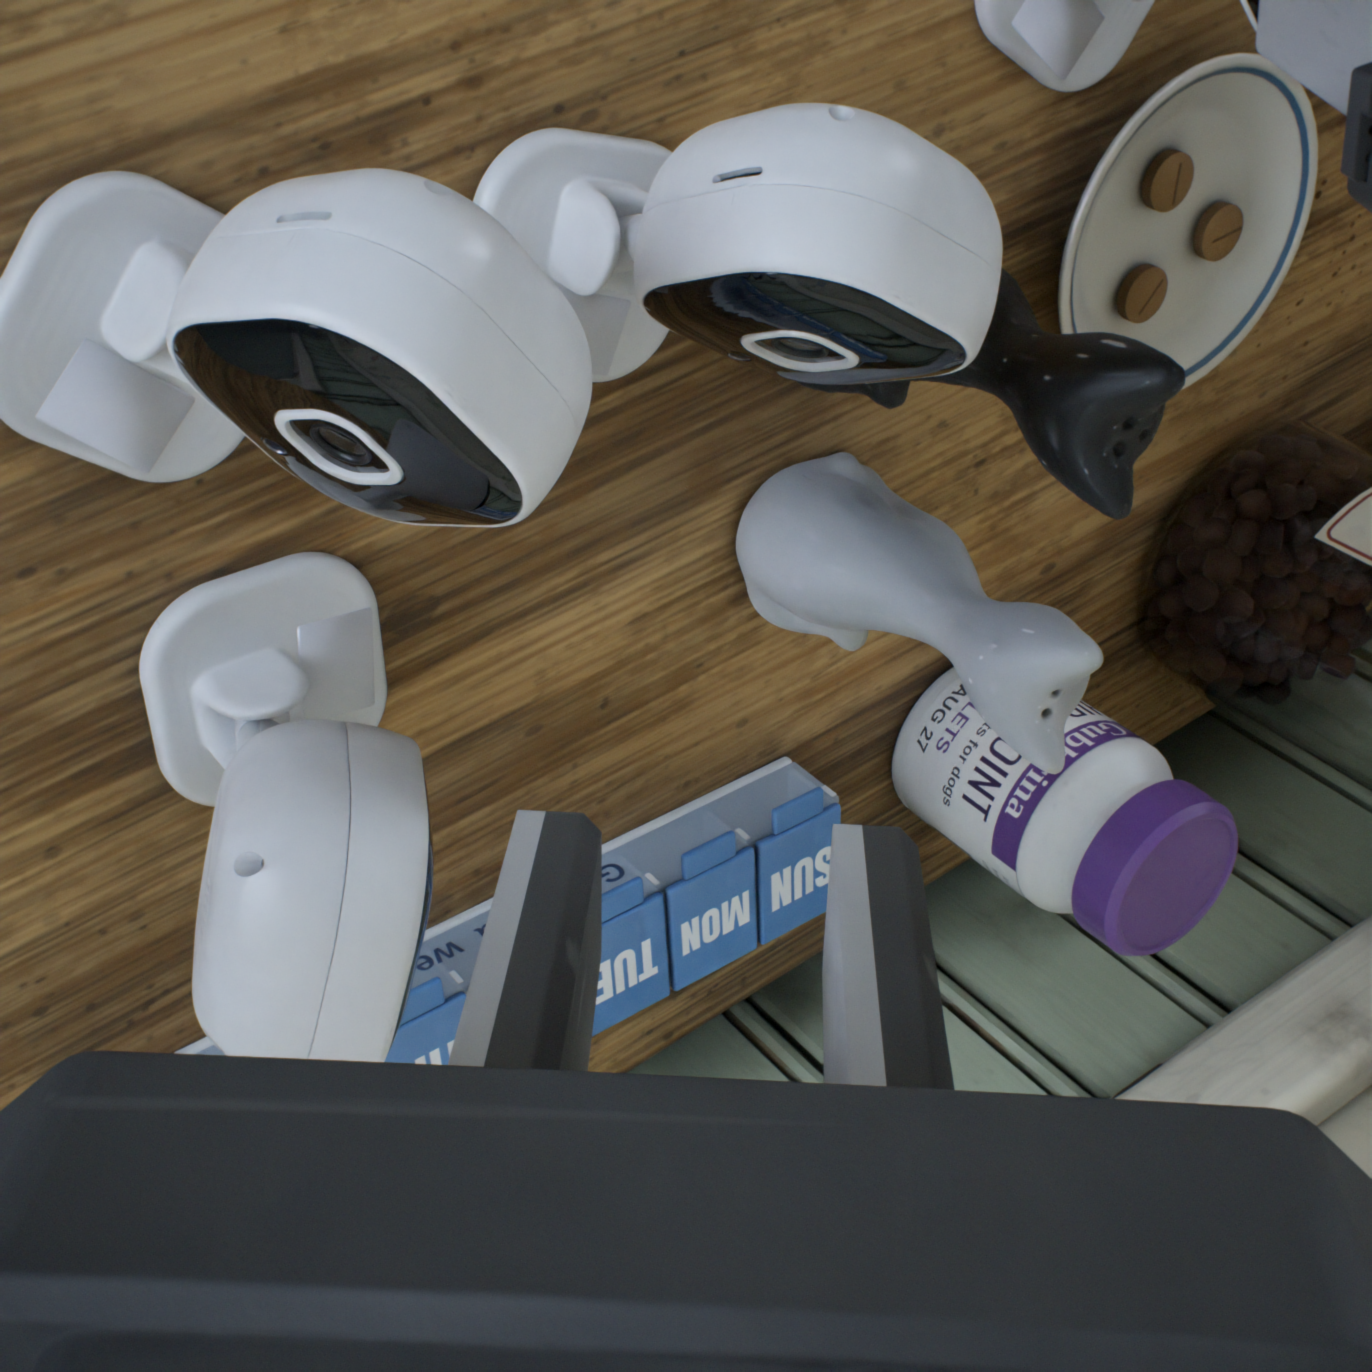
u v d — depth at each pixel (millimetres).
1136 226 554
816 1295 126
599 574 506
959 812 592
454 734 503
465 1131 138
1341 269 632
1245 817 694
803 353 393
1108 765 568
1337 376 660
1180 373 419
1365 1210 139
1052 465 439
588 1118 140
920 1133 139
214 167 392
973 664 474
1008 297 461
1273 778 707
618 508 499
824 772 601
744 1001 656
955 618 485
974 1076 618
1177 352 586
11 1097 476
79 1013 476
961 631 481
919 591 493
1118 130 540
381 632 473
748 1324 125
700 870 542
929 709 603
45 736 432
